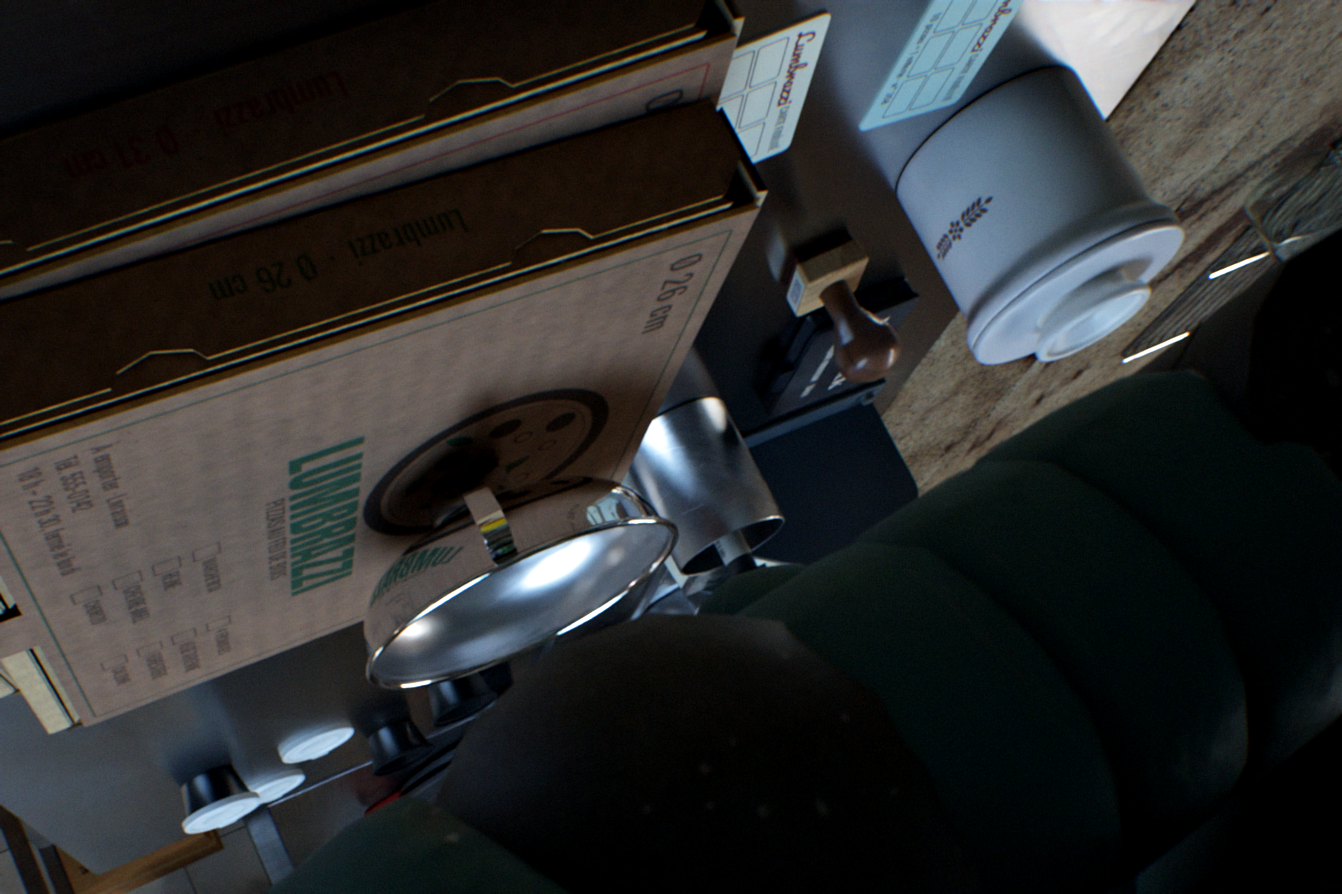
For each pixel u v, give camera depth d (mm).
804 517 966
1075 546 52
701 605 111
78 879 3448
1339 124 915
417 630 611
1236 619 52
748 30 511
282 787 1291
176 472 449
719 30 448
